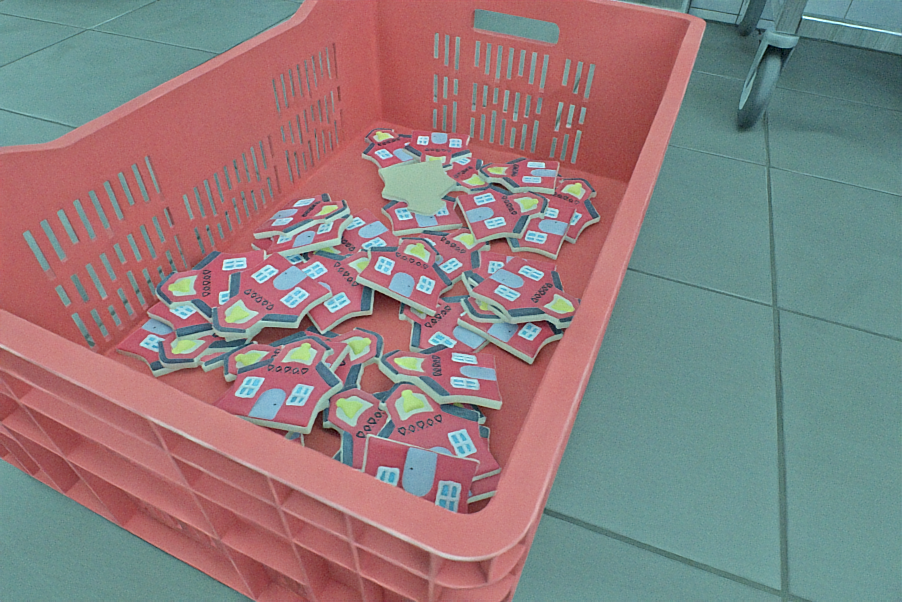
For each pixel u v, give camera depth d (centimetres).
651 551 39.9
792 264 63.3
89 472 33.9
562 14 61.6
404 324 52.5
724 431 47.2
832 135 86.2
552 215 62.6
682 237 66.0
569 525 40.9
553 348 51.1
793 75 102.6
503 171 68.9
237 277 50.7
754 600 37.6
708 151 80.8
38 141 76.0
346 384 46.3
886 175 78.4
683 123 86.7
